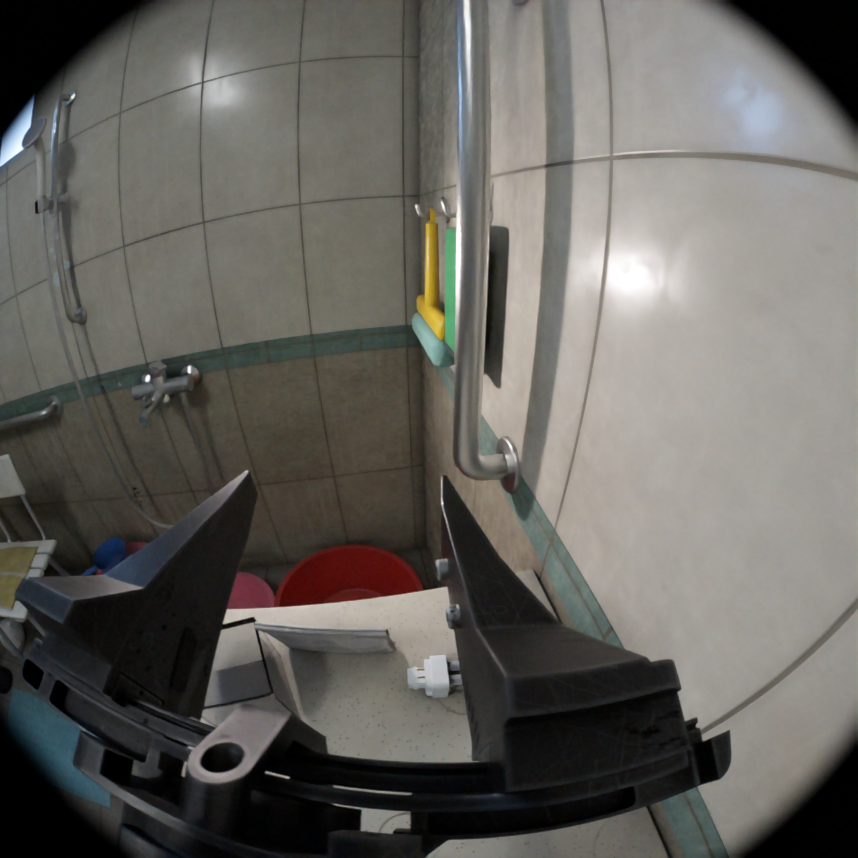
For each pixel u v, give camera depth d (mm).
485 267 341
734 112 93
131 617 60
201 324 854
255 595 1173
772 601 124
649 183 173
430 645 348
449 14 370
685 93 114
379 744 256
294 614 372
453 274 488
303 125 658
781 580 120
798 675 95
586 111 201
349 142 709
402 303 959
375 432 1142
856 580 76
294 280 864
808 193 77
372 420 1119
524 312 388
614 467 268
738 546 152
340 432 1116
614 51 143
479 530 92
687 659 182
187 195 671
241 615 362
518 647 55
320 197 770
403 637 356
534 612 68
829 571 92
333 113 658
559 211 281
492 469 470
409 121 707
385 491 1266
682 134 132
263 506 1194
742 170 107
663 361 203
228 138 624
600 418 281
